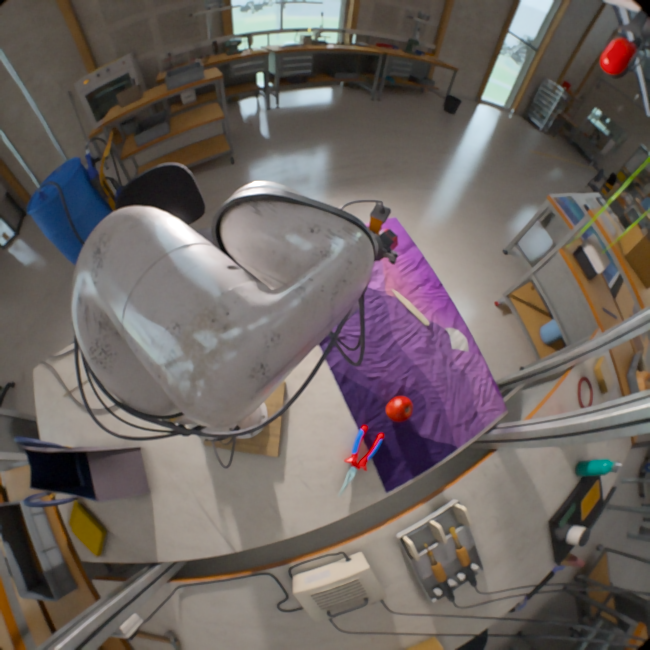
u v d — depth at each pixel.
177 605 0.398
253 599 0.453
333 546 0.557
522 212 2.205
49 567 0.274
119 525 0.490
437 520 0.567
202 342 0.105
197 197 0.997
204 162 2.133
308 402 0.688
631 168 4.102
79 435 0.579
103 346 0.150
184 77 1.126
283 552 0.651
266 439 0.633
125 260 0.117
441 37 2.168
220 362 0.105
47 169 1.854
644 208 1.362
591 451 0.622
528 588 0.410
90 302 0.134
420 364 0.739
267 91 2.338
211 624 0.383
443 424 0.679
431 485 0.749
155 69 1.722
